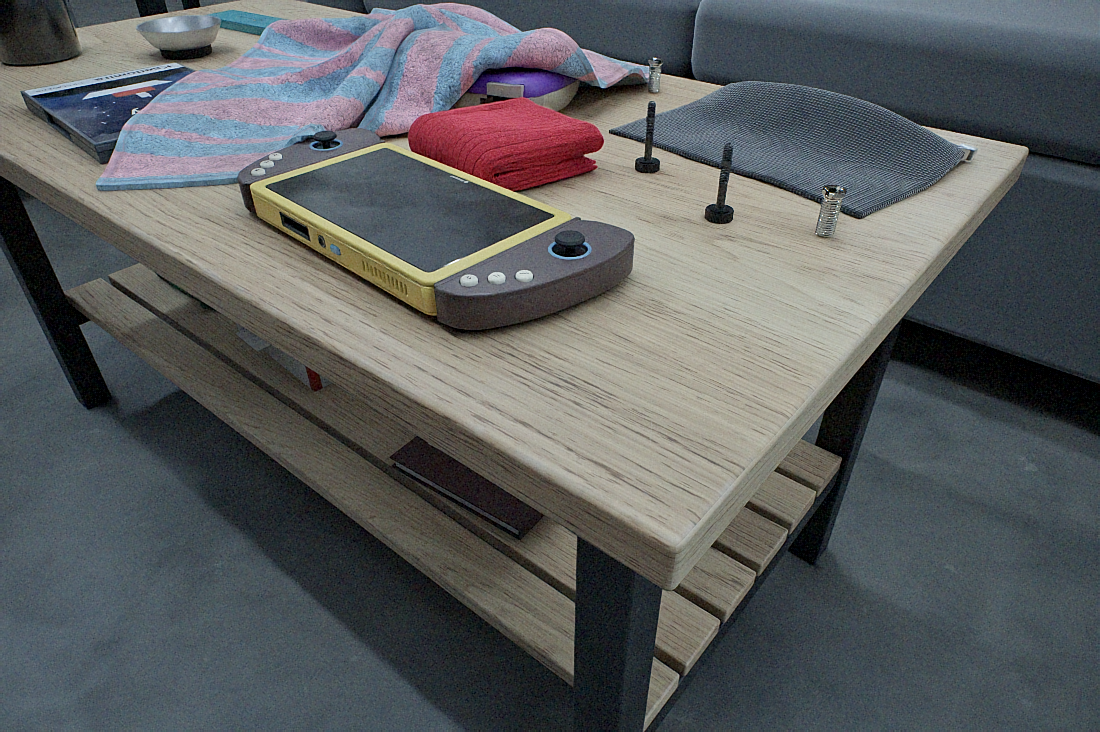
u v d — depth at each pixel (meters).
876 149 0.528
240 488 0.901
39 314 0.934
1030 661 0.709
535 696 0.684
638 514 0.264
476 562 0.608
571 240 0.368
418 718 0.668
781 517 0.646
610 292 0.389
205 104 0.588
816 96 0.571
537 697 0.684
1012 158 0.538
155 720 0.668
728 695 0.684
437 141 0.490
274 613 0.758
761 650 0.721
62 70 0.748
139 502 0.884
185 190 0.501
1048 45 0.790
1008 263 0.902
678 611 0.569
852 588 0.778
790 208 0.471
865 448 0.951
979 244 0.913
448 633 0.738
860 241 0.434
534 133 0.484
